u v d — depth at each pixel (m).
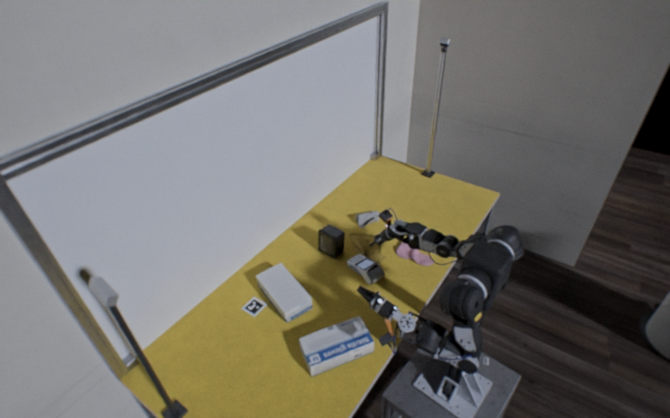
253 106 1.547
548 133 2.471
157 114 1.235
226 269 1.749
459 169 2.957
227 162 1.538
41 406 1.288
